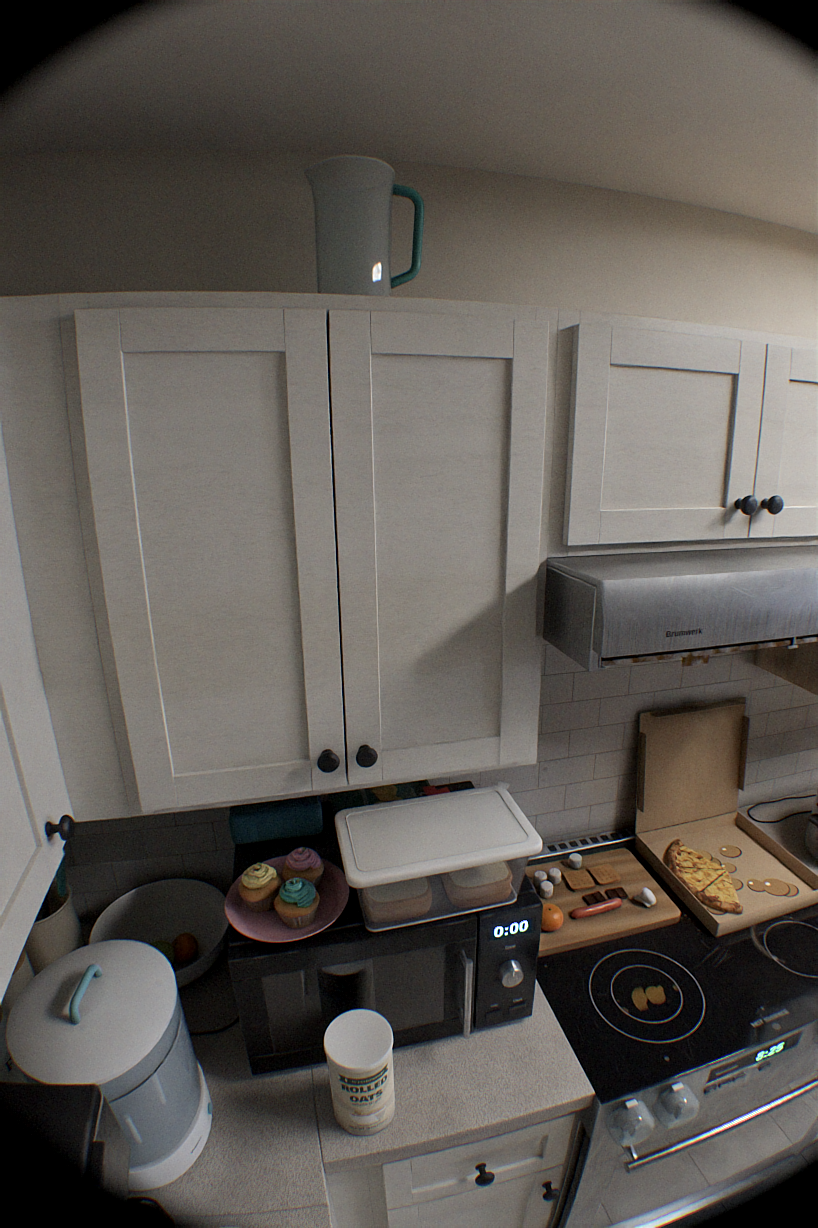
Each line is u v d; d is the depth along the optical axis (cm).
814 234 124.2
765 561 92.8
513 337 82.1
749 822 151.4
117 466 73.4
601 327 84.8
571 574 87.1
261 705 87.7
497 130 88.7
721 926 118.0
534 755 104.3
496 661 95.9
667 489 95.6
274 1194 70.8
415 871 83.4
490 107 81.5
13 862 62.2
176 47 62.1
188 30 58.7
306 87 75.1
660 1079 88.6
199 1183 71.0
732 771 153.8
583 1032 98.6
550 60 68.6
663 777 148.0
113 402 71.3
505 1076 90.8
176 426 74.8
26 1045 62.4
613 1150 92.3
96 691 82.1
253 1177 73.1
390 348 78.3
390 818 95.3
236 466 78.0
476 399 83.8
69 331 69.4
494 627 94.2
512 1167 90.3
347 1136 80.6
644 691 143.7
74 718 82.2
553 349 86.0
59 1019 66.3
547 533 93.6
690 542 101.0
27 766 67.7
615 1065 91.9
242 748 88.7
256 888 89.1
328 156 96.8
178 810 90.0
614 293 116.4
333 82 74.2
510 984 93.9
